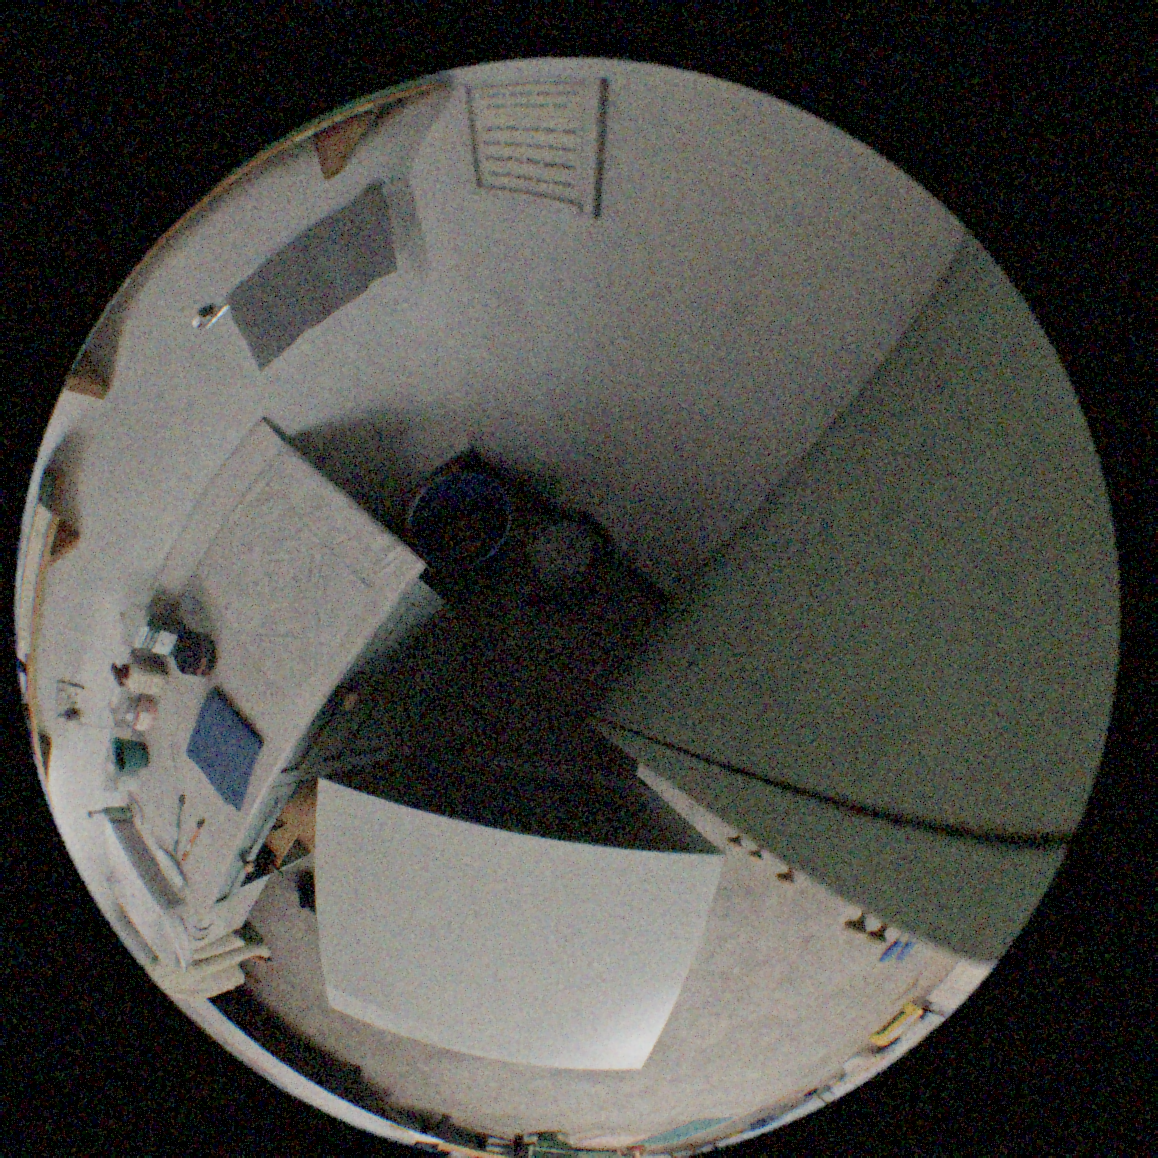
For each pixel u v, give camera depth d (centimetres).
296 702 62.4
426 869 55.7
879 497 17.4
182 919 56.7
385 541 67.0
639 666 80.1
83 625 38.7
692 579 106.1
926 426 14.5
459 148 30.9
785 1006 114.9
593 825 68.0
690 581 108.0
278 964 115.4
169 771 58.6
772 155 16.4
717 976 121.3
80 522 30.5
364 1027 110.7
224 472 61.2
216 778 57.0
